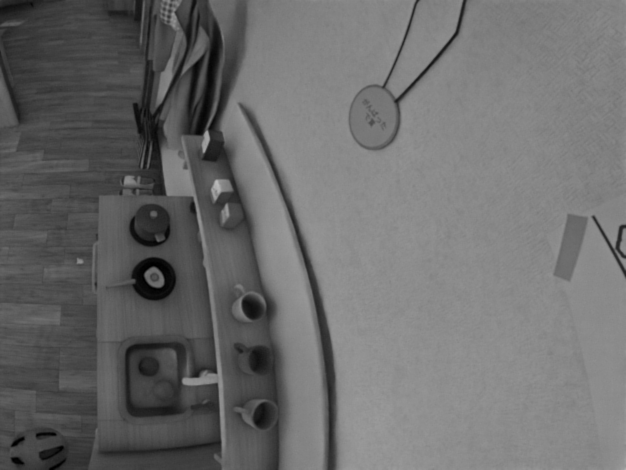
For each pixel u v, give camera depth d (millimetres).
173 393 644
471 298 87
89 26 2716
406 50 118
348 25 186
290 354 336
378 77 175
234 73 542
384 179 203
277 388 355
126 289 716
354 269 256
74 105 1884
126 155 1647
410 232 171
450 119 95
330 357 282
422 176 148
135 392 645
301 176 360
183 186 1091
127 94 1964
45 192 1504
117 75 2106
